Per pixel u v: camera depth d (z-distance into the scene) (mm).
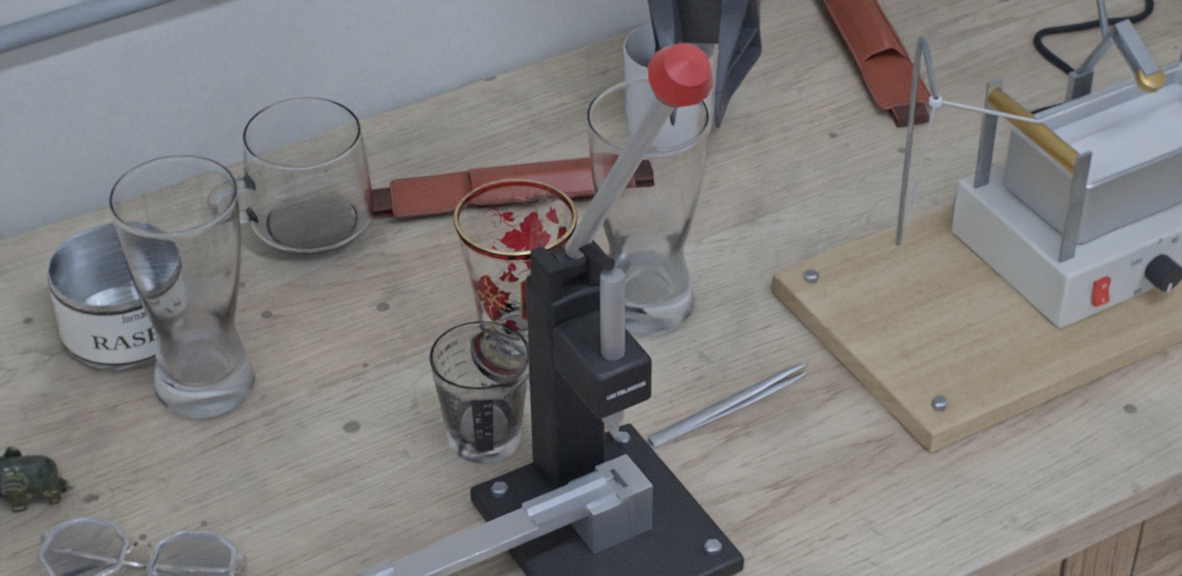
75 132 1629
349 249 1614
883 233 1596
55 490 1412
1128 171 1484
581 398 1308
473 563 1323
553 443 1379
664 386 1502
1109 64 1785
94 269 1563
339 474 1441
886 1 1856
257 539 1398
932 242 1588
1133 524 1447
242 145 1716
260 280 1588
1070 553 1427
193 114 1675
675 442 1461
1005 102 1491
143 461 1451
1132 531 1515
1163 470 1439
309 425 1476
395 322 1553
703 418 1470
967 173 1678
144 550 1391
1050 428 1469
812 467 1443
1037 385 1474
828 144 1706
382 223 1637
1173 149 1533
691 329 1546
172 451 1458
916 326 1520
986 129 1522
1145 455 1449
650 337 1540
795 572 1374
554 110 1742
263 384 1506
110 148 1654
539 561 1364
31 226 1658
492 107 1746
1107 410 1481
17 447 1461
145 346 1508
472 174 1645
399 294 1576
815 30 1824
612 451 1436
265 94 1699
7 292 1580
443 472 1442
